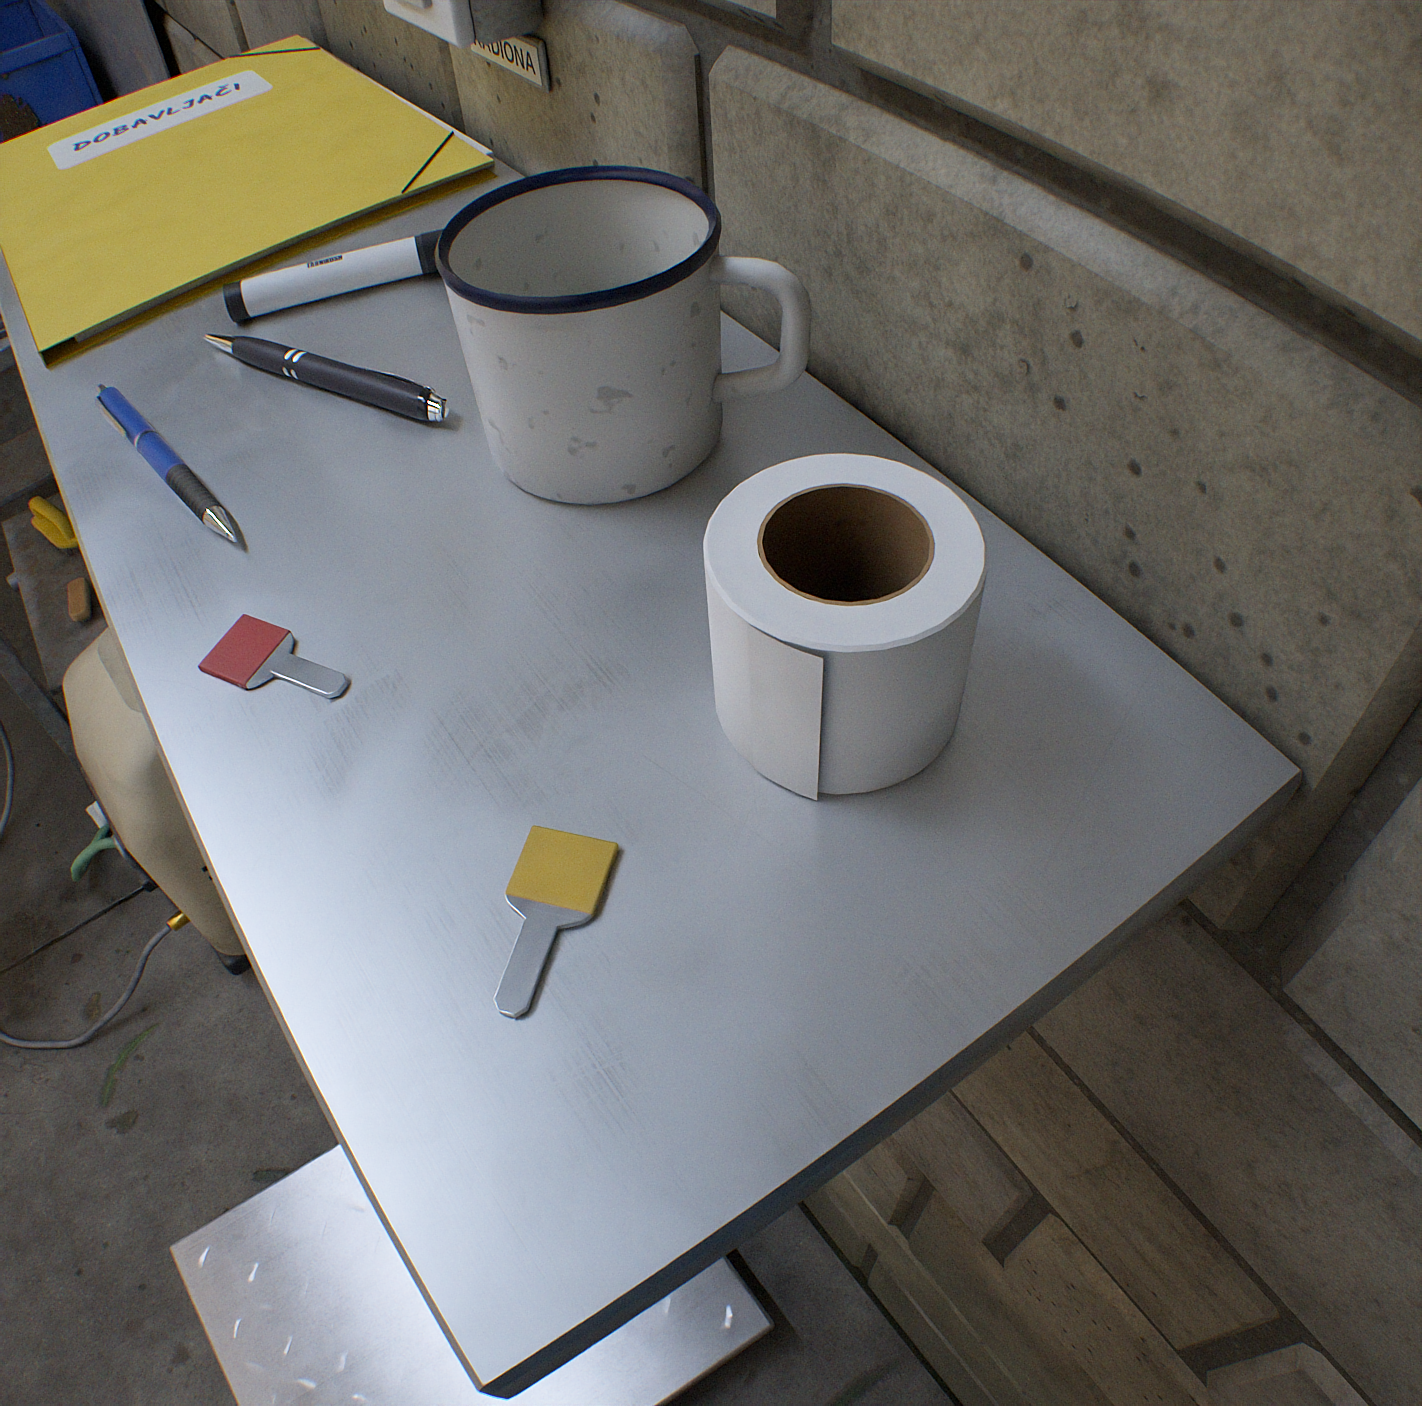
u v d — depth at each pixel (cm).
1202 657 30.5
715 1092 24.3
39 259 48.7
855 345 37.0
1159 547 29.8
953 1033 24.8
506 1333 21.2
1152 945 41.0
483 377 32.7
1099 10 21.8
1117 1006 45.5
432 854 28.2
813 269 36.7
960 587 25.1
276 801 29.4
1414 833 26.6
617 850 27.9
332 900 27.5
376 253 43.9
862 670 24.7
